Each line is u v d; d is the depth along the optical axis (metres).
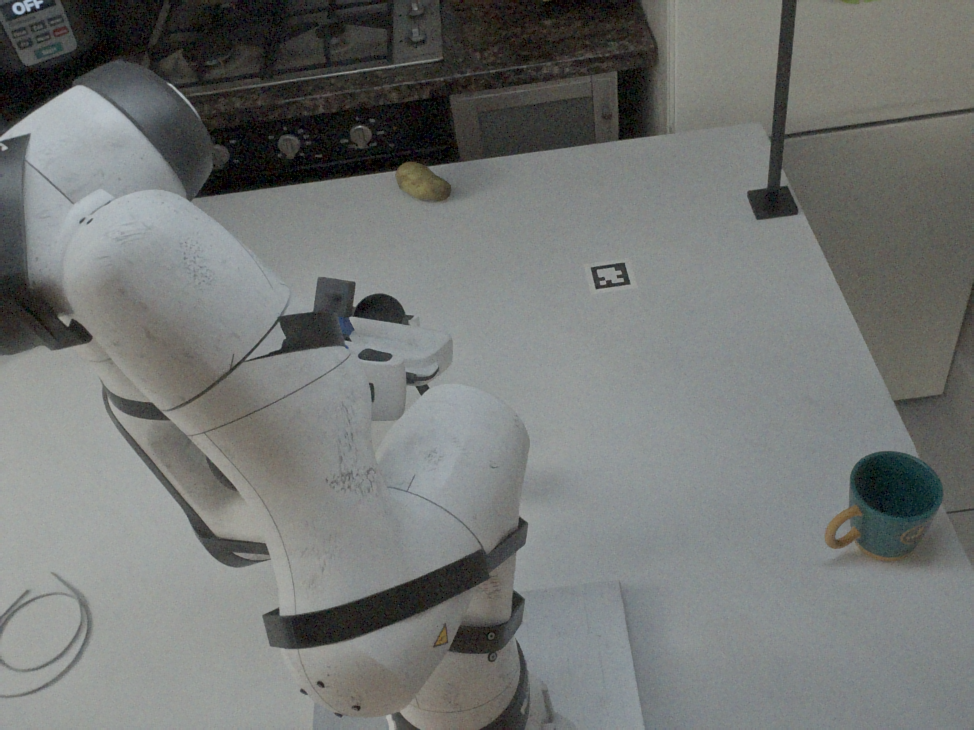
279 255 1.550
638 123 2.155
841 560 1.059
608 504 1.145
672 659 1.002
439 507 0.676
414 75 1.799
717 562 1.075
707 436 1.198
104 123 0.634
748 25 1.604
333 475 0.624
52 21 1.854
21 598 1.148
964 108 1.739
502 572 0.757
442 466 0.696
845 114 1.730
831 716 0.943
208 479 0.938
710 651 1.003
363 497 0.629
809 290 1.357
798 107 1.713
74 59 1.930
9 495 1.262
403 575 0.635
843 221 1.889
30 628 1.117
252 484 0.630
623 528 1.119
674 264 1.427
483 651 0.762
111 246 0.569
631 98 2.210
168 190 0.663
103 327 0.585
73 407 1.362
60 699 1.050
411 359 1.015
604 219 1.519
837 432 1.180
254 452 0.614
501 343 1.353
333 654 0.616
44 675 1.073
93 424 1.334
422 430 0.719
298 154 1.892
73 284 0.579
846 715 0.942
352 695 0.623
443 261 1.493
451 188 1.623
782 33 1.300
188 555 1.163
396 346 1.033
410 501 0.673
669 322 1.344
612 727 0.943
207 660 1.062
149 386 0.602
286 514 0.630
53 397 1.381
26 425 1.348
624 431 1.219
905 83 1.696
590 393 1.270
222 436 0.611
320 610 0.618
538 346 1.341
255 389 0.600
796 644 0.998
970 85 1.708
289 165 1.908
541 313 1.386
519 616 0.806
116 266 0.568
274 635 0.651
